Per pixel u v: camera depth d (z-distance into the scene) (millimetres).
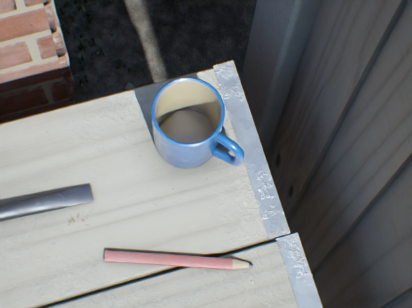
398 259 985
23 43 1145
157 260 1043
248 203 1076
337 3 970
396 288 1013
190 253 1054
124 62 1943
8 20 1078
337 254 1266
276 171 1516
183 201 1073
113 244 1053
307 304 1043
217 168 1087
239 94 1116
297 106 1261
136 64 1943
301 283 1049
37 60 1204
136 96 1109
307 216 1377
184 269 1049
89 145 1088
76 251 1049
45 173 1075
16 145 1084
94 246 1052
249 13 1992
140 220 1063
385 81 887
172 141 995
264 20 1197
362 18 893
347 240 1194
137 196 1072
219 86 1118
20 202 1049
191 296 1040
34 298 1031
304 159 1281
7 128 1089
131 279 1047
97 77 1930
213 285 1045
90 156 1084
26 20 1091
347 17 943
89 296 1035
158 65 1945
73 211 1063
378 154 955
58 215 1061
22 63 1197
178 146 999
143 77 1935
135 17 1976
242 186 1082
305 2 1026
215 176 1084
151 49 1955
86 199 1063
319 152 1182
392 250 1001
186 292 1041
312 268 1414
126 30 1966
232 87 1118
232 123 1104
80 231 1056
